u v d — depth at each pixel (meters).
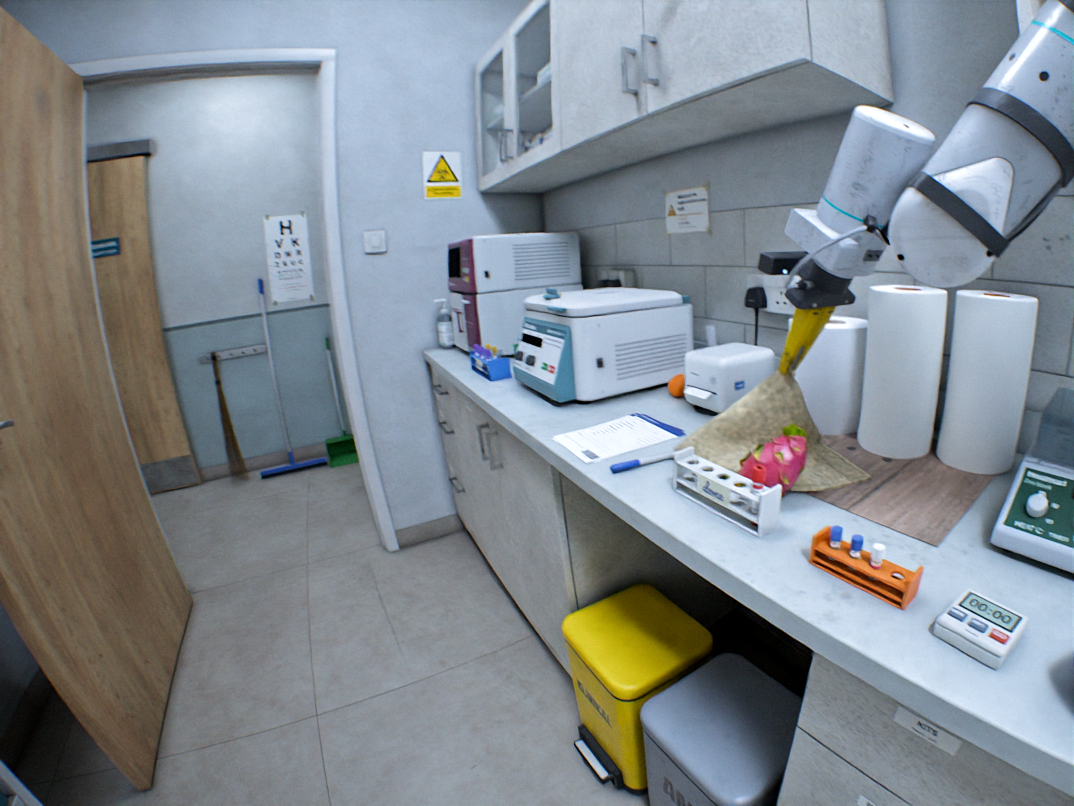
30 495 0.601
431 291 1.829
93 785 0.547
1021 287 0.673
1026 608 0.367
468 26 1.668
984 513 0.544
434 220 1.780
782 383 0.718
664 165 1.353
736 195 1.157
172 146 1.954
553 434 0.910
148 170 1.893
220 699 0.969
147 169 1.888
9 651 0.635
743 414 0.725
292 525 2.000
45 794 0.447
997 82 0.295
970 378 0.637
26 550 0.541
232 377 2.441
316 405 2.812
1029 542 0.424
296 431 2.747
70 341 0.876
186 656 1.087
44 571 0.581
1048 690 0.272
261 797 0.720
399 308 1.762
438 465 1.965
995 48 0.603
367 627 1.401
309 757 0.872
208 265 2.245
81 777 0.547
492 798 0.856
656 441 0.860
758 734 0.665
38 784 0.458
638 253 1.537
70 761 0.570
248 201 2.326
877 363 0.726
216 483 2.362
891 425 0.722
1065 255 0.604
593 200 1.703
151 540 1.167
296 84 2.332
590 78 1.060
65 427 0.801
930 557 0.475
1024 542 0.428
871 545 0.513
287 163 2.425
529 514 1.108
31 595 0.513
